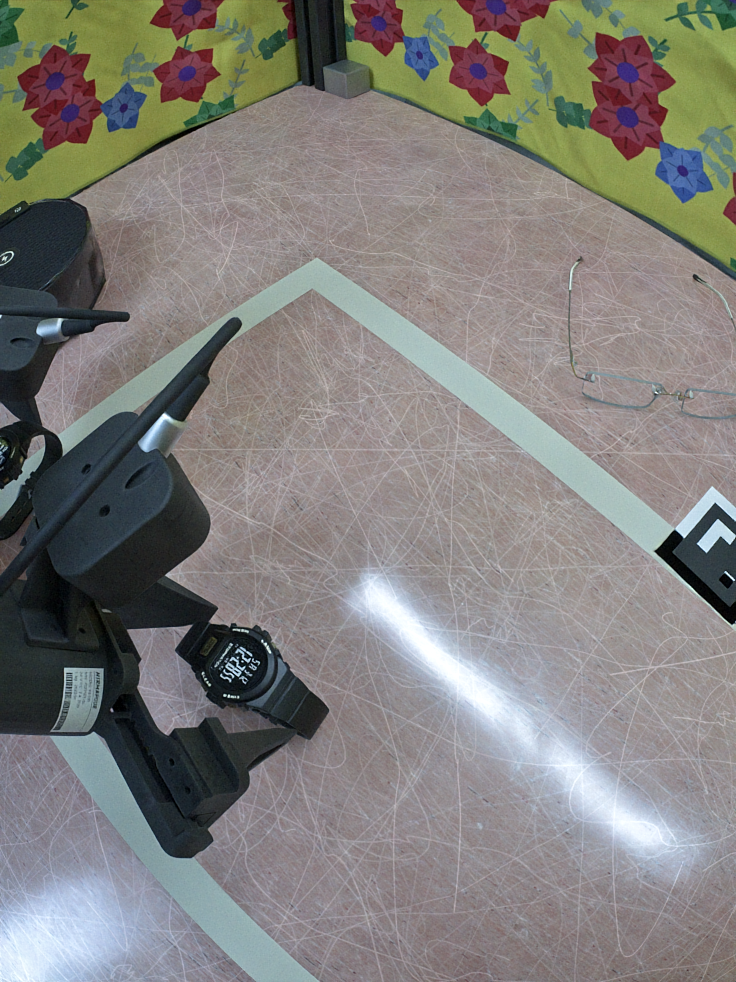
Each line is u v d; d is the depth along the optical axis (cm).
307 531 39.7
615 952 26.0
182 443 43.2
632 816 30.2
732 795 30.1
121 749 22.0
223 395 45.1
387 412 44.0
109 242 55.2
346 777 32.2
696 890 27.3
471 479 41.2
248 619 36.9
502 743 32.9
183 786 20.8
